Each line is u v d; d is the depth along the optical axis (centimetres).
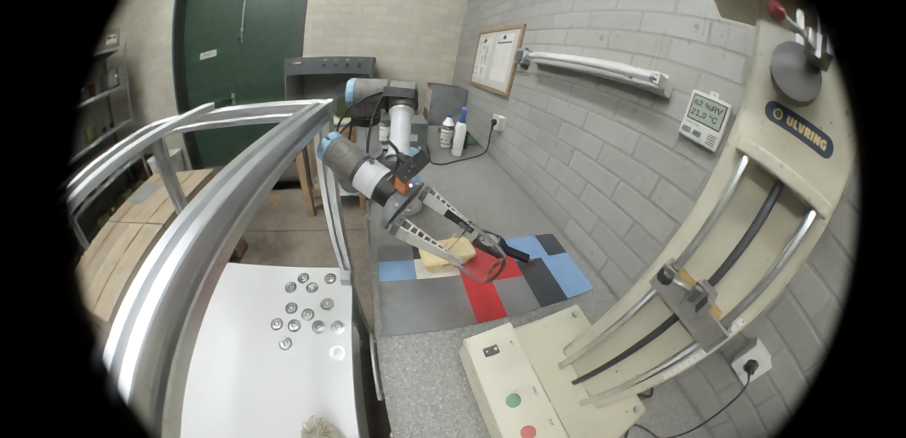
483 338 34.6
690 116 33.5
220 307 38.9
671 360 14.7
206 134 140.0
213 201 10.0
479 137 149.9
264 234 146.3
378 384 35.8
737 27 15.7
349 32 146.8
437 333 41.7
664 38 35.5
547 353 35.2
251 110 32.3
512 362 30.4
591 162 67.4
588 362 29.1
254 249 130.7
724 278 12.5
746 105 9.6
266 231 149.7
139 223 34.8
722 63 23.1
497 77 120.4
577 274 62.5
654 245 46.1
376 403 77.3
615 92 55.2
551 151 85.9
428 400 29.3
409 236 32.9
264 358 34.9
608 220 61.5
